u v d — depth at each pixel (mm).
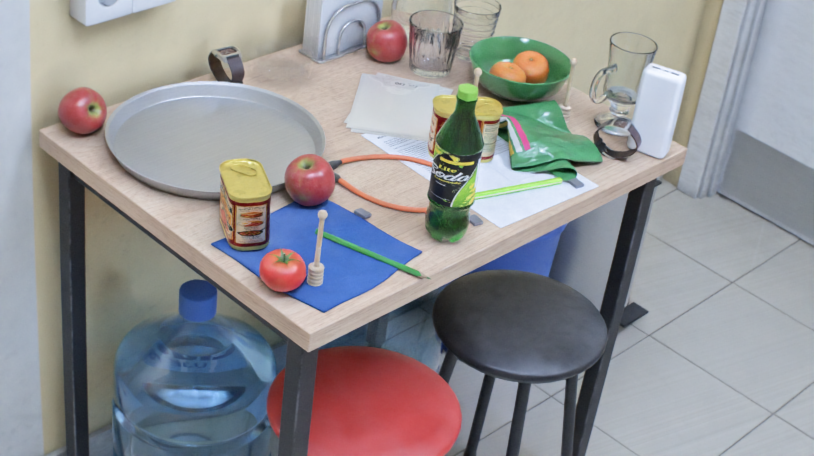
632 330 3097
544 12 2908
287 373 1842
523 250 2748
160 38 2184
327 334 1768
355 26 2373
